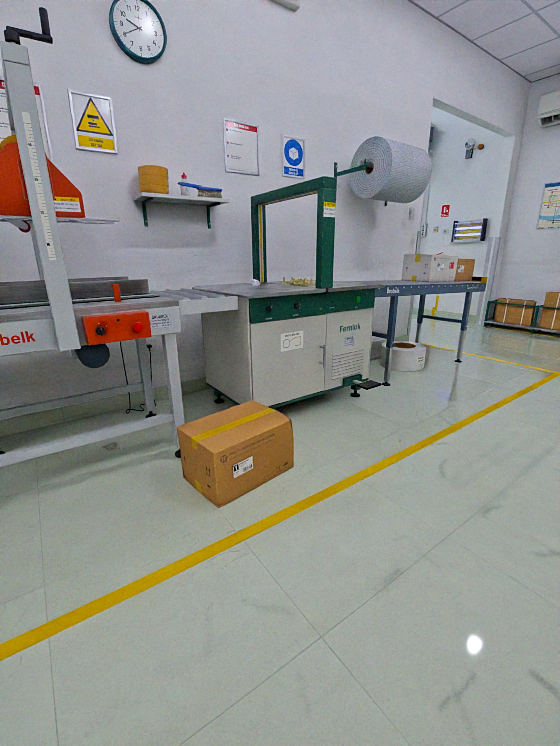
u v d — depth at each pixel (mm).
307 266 2894
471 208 4963
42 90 1675
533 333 4415
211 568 1108
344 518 1317
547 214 4242
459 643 873
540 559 1114
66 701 760
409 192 2746
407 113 3087
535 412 2177
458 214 5129
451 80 3301
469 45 3321
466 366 3113
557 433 1913
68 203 1416
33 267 1848
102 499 1435
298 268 2847
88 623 935
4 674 810
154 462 1697
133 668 828
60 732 706
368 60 2706
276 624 932
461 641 878
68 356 2057
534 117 4143
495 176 4628
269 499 1428
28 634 903
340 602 991
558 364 3139
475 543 1186
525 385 2637
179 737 701
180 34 1943
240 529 1270
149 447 1834
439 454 1733
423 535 1227
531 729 699
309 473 1597
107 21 1742
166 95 1988
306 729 713
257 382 1882
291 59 2352
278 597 1009
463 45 3273
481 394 2477
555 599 978
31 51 1611
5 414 1724
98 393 1956
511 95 3935
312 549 1177
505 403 2318
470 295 3041
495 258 4659
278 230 2649
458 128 4880
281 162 2515
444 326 4906
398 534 1235
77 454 1772
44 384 2022
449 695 765
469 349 3681
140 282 1515
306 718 732
